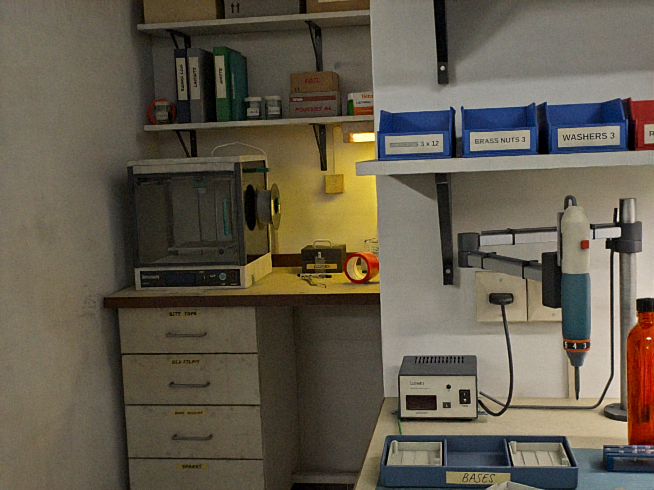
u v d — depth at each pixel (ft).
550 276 3.609
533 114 4.187
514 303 4.896
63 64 8.642
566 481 3.667
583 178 4.857
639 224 4.479
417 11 4.887
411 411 4.657
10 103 7.630
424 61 4.912
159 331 9.418
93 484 9.092
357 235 10.965
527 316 4.909
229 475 9.490
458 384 4.602
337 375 11.216
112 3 9.874
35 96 8.069
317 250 10.384
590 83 4.793
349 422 11.265
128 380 9.538
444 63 4.833
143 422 9.569
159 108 11.159
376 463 4.086
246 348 9.293
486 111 4.708
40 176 8.123
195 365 9.402
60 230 8.488
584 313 3.499
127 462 9.982
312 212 11.017
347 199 10.931
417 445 4.093
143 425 9.573
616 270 4.888
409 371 4.692
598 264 4.899
